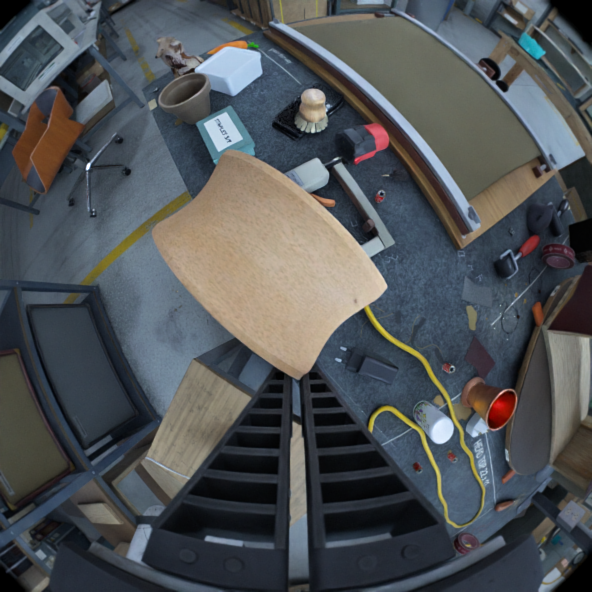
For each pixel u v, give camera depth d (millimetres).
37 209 1417
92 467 661
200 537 52
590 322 199
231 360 1309
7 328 656
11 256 1485
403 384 418
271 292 108
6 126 499
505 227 404
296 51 417
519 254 380
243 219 108
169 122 453
